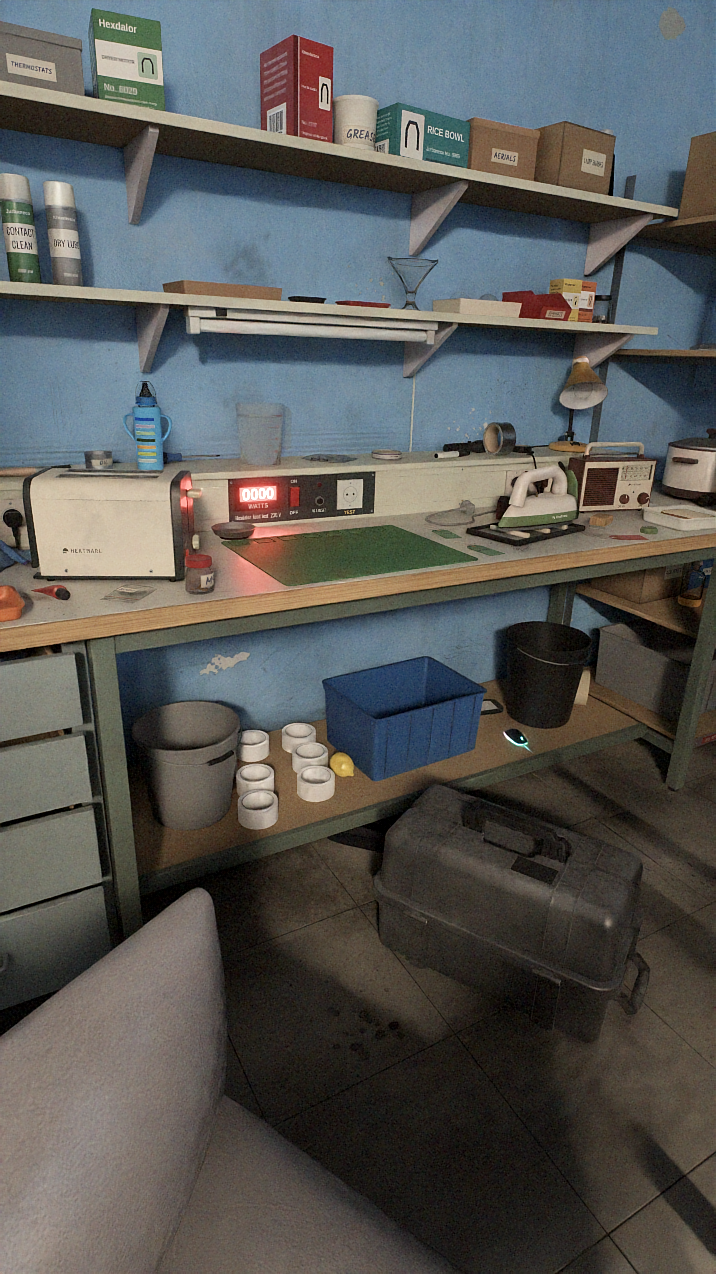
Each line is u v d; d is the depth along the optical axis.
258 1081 1.340
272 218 1.745
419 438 2.157
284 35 1.627
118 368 1.688
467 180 1.718
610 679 2.665
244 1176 0.751
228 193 1.679
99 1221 0.560
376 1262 0.674
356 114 1.581
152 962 0.694
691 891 1.863
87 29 1.451
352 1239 0.693
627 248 2.302
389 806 1.879
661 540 1.795
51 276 1.561
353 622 2.263
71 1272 0.533
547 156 1.835
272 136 1.458
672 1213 1.155
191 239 1.672
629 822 2.133
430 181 1.741
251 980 1.554
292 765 2.029
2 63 1.257
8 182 1.348
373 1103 1.308
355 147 1.606
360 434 2.056
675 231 2.175
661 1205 1.166
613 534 1.837
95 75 1.351
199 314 1.527
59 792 1.236
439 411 2.160
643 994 1.451
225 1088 1.325
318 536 1.698
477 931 1.468
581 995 1.364
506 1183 1.189
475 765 2.076
